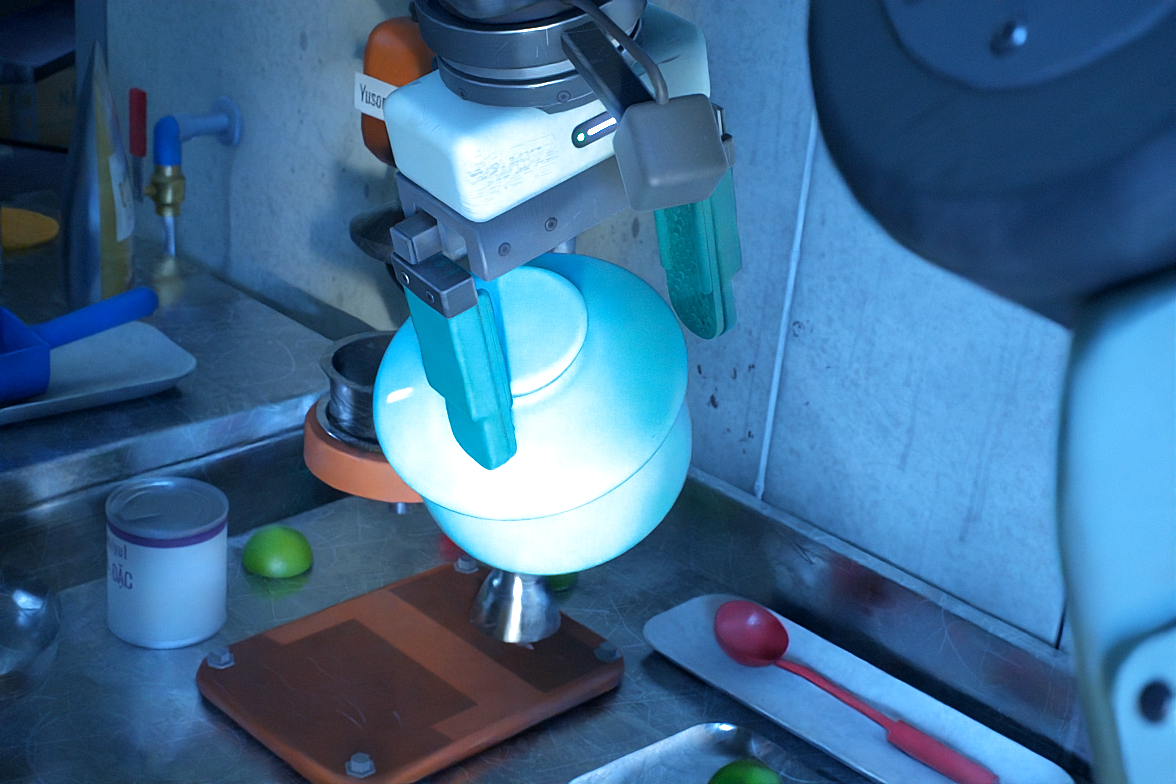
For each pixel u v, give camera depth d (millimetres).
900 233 197
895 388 1145
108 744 1009
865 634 1156
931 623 1115
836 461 1194
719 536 1232
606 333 634
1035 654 1065
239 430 1298
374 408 648
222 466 1298
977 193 184
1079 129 174
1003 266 184
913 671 1134
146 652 1099
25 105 3088
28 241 1557
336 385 978
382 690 1057
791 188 1170
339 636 1107
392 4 1420
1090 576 168
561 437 613
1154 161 166
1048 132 178
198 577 1095
